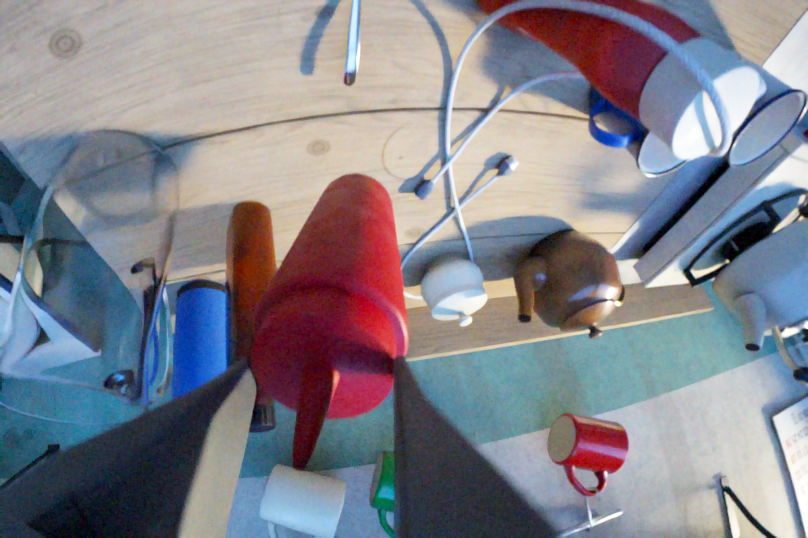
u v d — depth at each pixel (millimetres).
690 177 235
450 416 469
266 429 260
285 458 479
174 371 373
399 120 231
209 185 282
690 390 398
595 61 81
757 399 344
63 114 190
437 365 504
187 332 380
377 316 94
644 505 349
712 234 249
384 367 94
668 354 435
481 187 291
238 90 202
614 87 83
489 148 252
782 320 188
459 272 371
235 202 305
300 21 159
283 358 100
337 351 93
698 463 345
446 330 507
